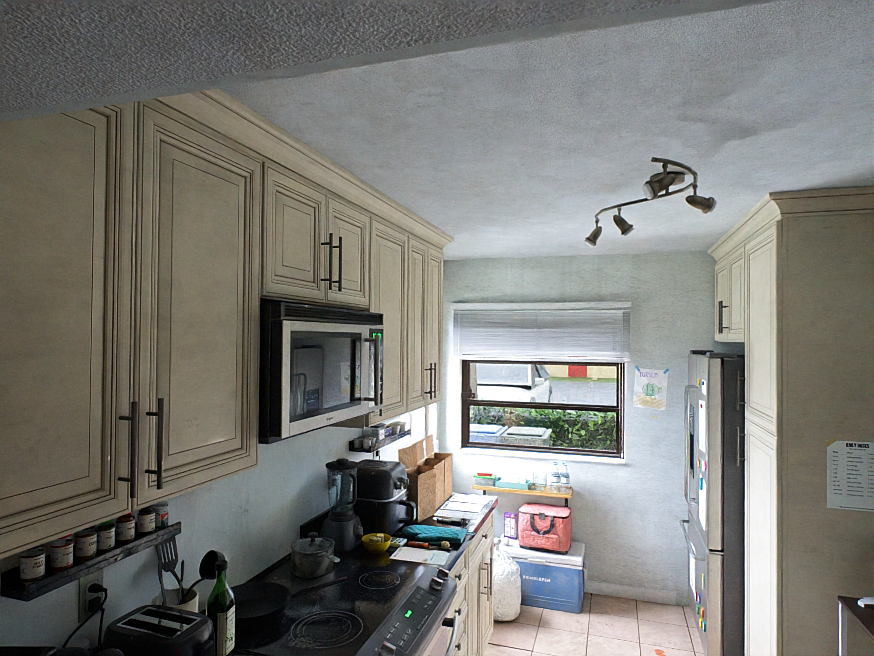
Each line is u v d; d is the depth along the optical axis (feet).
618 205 7.457
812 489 7.581
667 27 3.613
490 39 1.617
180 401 4.378
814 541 7.564
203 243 4.617
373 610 6.180
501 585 11.669
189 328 4.468
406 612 6.194
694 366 11.451
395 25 1.549
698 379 10.792
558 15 1.494
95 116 3.671
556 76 4.300
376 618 6.005
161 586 5.118
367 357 7.120
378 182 7.284
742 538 9.650
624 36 3.725
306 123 5.291
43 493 3.337
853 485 7.433
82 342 3.568
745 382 9.556
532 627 11.650
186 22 1.543
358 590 6.665
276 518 7.490
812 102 4.729
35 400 3.280
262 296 5.498
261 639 5.569
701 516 10.446
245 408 5.162
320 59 1.742
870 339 7.405
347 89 4.557
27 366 3.234
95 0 1.445
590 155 6.142
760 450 8.601
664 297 12.884
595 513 13.277
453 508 9.959
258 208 5.314
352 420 7.802
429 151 6.055
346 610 6.175
